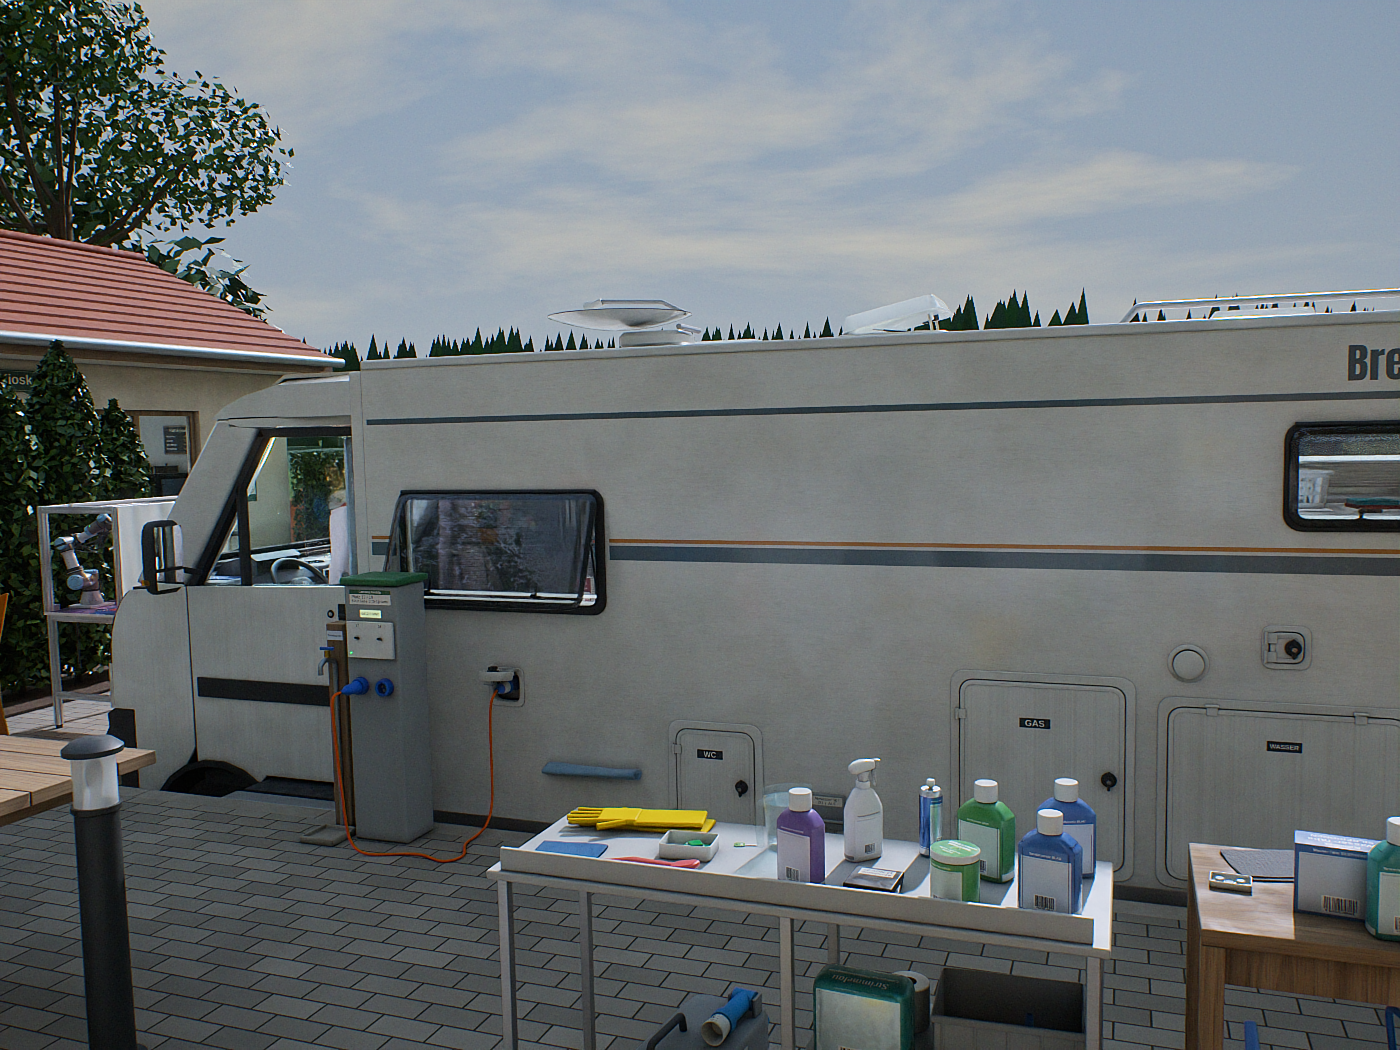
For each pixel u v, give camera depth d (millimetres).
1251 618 3936
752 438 4499
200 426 12751
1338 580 3834
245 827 4977
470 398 4920
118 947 3041
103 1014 3028
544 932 3860
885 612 4376
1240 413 3894
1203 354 3918
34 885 4361
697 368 4553
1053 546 4142
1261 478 3888
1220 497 3938
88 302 11994
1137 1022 3197
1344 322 3759
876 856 2534
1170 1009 3264
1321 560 3846
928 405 4252
